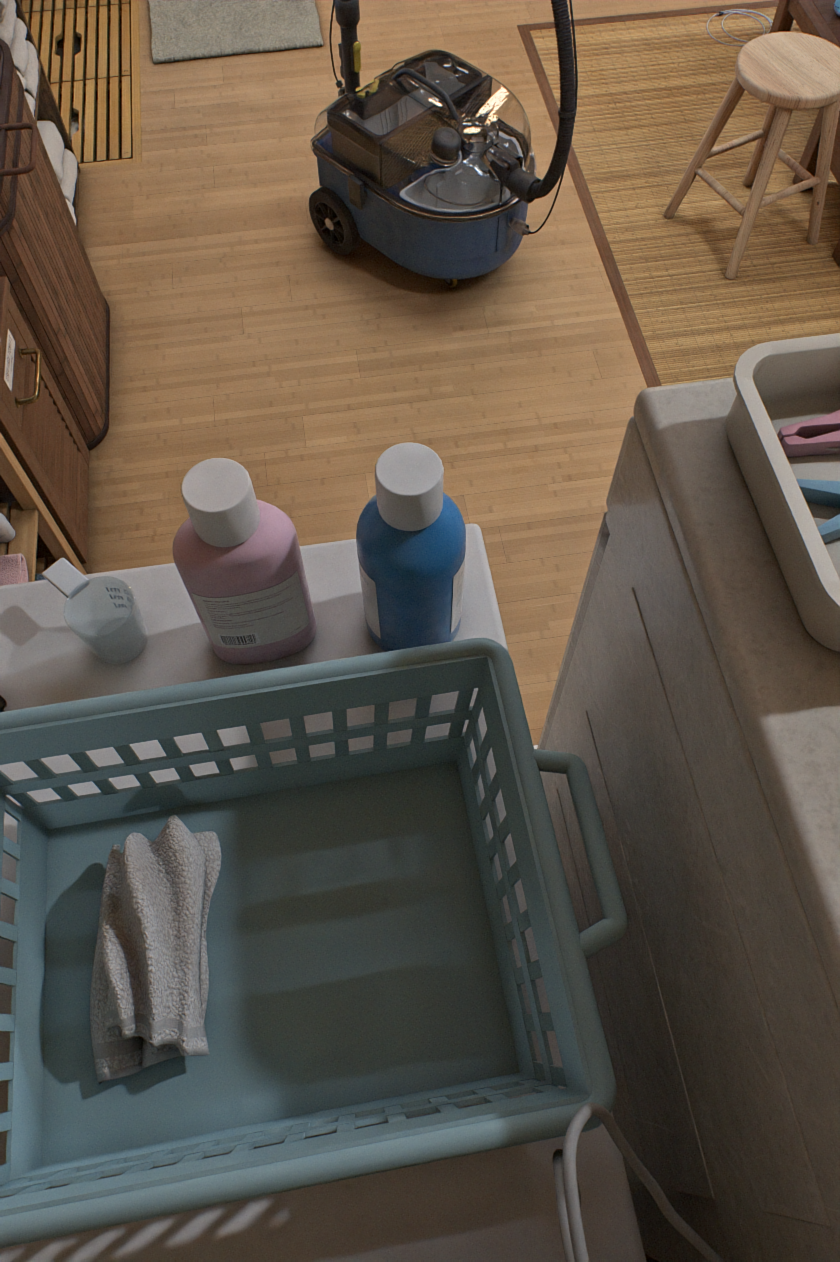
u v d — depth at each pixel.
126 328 2.290
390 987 0.637
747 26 2.893
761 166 2.148
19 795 0.649
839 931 0.388
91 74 2.797
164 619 0.782
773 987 0.454
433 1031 0.623
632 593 0.589
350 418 2.147
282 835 0.688
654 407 0.524
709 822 0.511
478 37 2.875
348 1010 0.630
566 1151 0.411
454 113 2.067
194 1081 0.610
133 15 2.946
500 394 2.179
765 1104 0.483
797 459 0.501
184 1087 0.608
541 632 1.876
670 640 0.533
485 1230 0.574
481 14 2.935
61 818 0.682
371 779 0.708
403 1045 0.619
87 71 2.805
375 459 2.090
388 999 0.633
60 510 1.773
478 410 2.156
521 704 0.594
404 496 0.592
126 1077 0.611
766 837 0.437
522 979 0.591
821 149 2.202
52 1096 0.606
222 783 0.682
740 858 0.473
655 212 2.481
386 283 2.359
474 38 2.872
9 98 1.718
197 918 0.621
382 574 0.651
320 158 2.209
